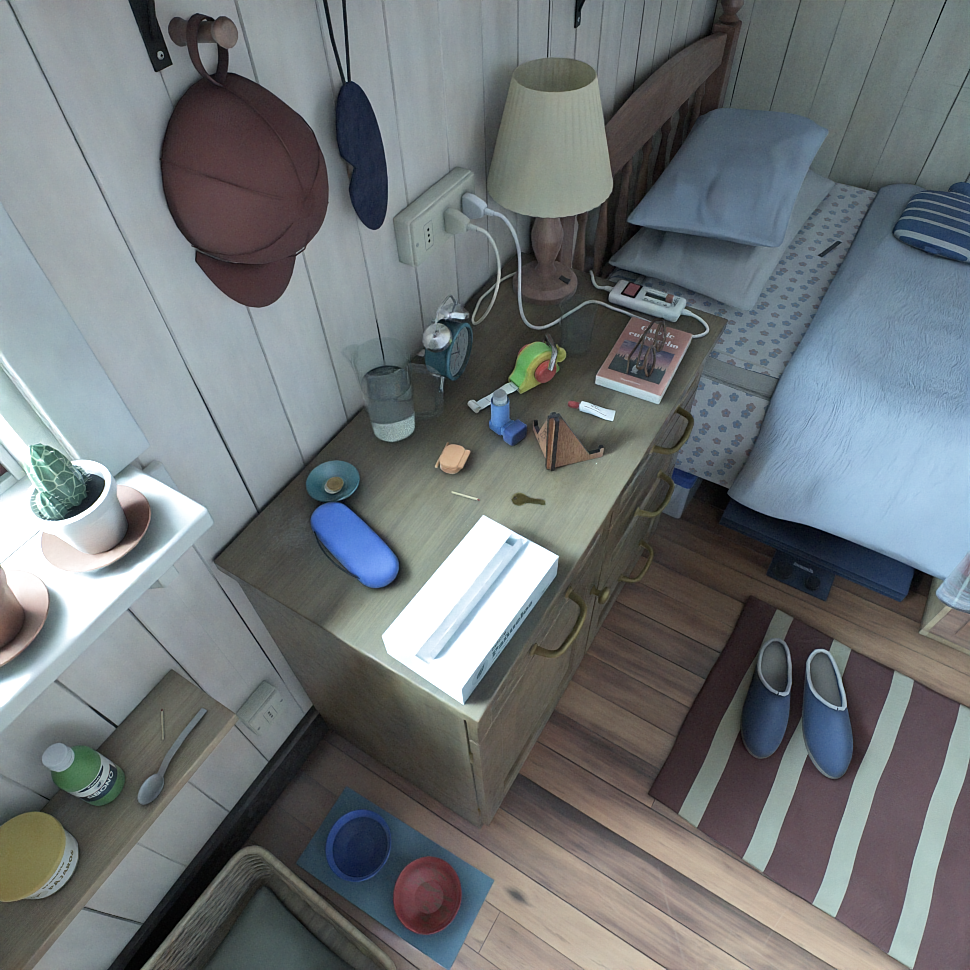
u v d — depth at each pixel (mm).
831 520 1474
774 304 1593
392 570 918
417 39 916
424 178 1054
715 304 1598
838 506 1449
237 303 833
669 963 1266
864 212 1809
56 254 624
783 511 1485
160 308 743
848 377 1394
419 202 1047
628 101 1487
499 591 873
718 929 1296
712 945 1281
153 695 979
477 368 1197
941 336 1489
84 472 660
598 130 1063
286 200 687
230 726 961
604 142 1090
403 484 1046
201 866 1291
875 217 1758
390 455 1081
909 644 1630
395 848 1393
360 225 970
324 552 942
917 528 1388
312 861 1382
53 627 653
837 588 1726
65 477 633
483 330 1258
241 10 682
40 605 653
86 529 655
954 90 1716
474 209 1095
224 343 841
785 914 1307
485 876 1358
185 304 768
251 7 690
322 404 1063
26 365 627
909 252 1667
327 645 1017
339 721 1411
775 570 1746
